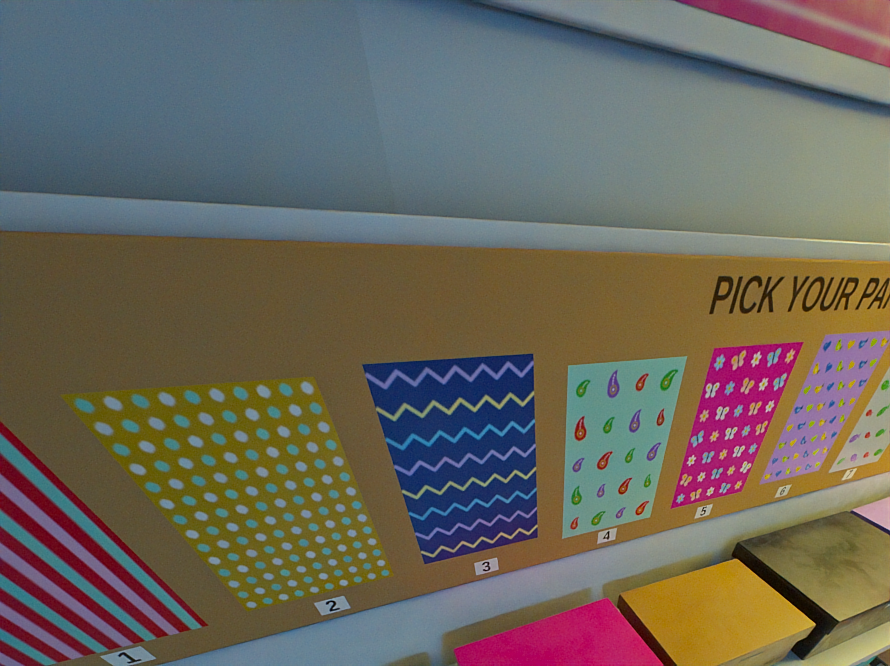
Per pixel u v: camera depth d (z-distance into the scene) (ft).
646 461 1.118
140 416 0.602
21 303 0.488
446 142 0.602
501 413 0.843
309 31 0.491
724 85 0.699
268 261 0.553
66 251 0.477
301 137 0.542
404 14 0.512
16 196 0.449
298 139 0.542
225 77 0.487
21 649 0.747
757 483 1.429
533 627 1.239
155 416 0.609
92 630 0.779
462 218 0.625
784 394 1.180
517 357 0.781
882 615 1.514
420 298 0.654
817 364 1.154
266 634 0.960
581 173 0.695
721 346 0.971
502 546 1.100
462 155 0.619
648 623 1.275
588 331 0.808
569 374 0.850
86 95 0.457
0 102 0.439
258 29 0.476
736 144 0.767
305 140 0.545
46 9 0.417
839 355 1.168
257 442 0.689
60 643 0.770
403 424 0.773
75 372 0.545
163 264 0.515
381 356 0.684
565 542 1.199
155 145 0.498
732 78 0.698
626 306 0.807
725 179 0.799
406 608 1.124
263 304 0.579
